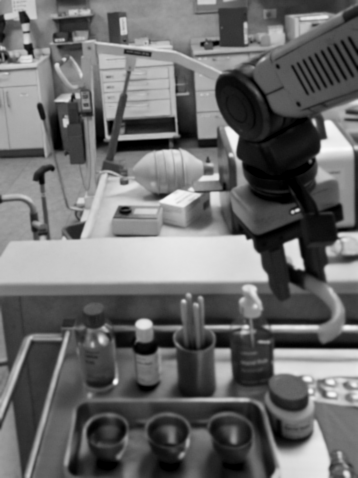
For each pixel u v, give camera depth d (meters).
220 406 0.807
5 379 2.238
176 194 1.462
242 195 0.539
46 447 0.795
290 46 0.415
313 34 0.389
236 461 0.725
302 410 0.771
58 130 5.677
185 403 0.812
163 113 4.940
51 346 1.108
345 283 0.974
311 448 0.755
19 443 1.157
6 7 5.516
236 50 4.756
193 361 0.848
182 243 1.158
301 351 0.947
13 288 1.062
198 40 5.311
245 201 0.529
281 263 0.551
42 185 2.201
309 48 0.394
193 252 1.116
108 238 1.299
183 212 1.380
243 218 0.536
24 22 5.268
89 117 3.230
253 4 5.202
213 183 1.396
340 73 0.376
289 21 4.880
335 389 0.853
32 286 1.056
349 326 0.924
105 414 0.791
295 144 0.498
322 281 0.572
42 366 1.119
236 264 1.056
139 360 0.883
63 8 5.443
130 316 1.073
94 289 1.040
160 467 0.744
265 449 0.746
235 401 0.804
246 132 0.496
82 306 1.083
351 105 3.167
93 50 3.159
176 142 5.255
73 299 1.083
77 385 0.913
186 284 1.014
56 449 0.790
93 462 0.761
